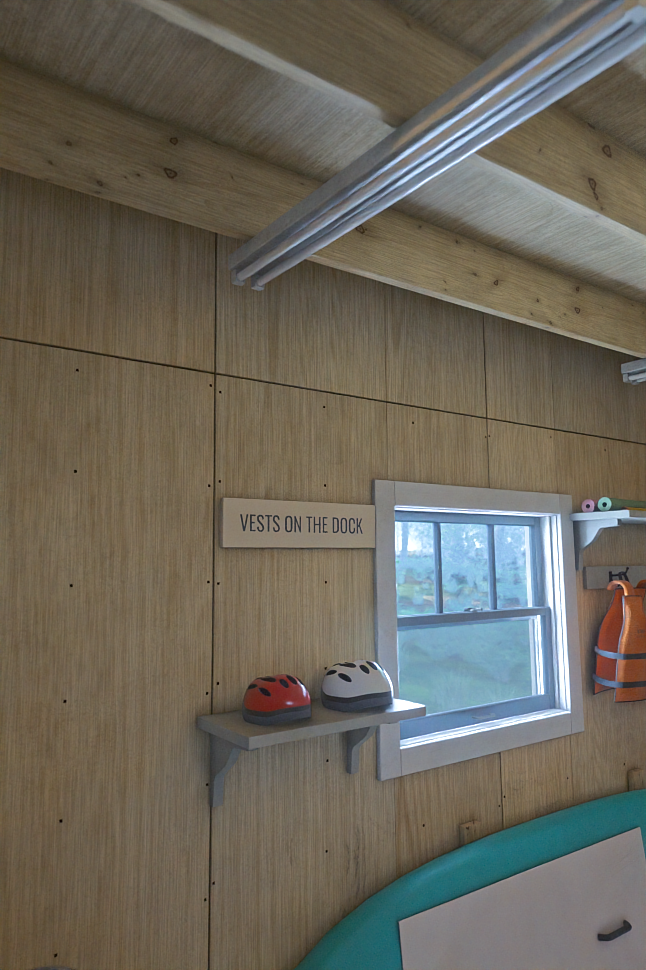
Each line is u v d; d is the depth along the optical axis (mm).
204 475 2097
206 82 1624
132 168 1702
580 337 2777
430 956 2188
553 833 2656
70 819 1783
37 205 1888
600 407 3372
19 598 1762
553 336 3206
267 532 2184
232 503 2120
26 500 1795
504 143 1576
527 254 2547
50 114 1598
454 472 2734
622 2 1059
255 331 2256
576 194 1727
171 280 2098
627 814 2929
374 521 2444
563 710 2982
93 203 1980
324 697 2117
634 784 3169
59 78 1610
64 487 1853
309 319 2389
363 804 2320
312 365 2377
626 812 2931
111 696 1872
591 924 2636
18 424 1802
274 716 1878
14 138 1545
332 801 2250
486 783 2665
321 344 2409
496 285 2479
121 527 1933
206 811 1997
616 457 3410
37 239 1878
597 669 3063
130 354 1998
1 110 1535
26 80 1574
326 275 2453
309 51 1263
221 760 1961
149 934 1871
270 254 1836
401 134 1407
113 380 1961
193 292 2137
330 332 2438
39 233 1883
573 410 3240
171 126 1777
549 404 3138
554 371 3184
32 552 1791
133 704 1904
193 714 2002
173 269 2106
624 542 3376
